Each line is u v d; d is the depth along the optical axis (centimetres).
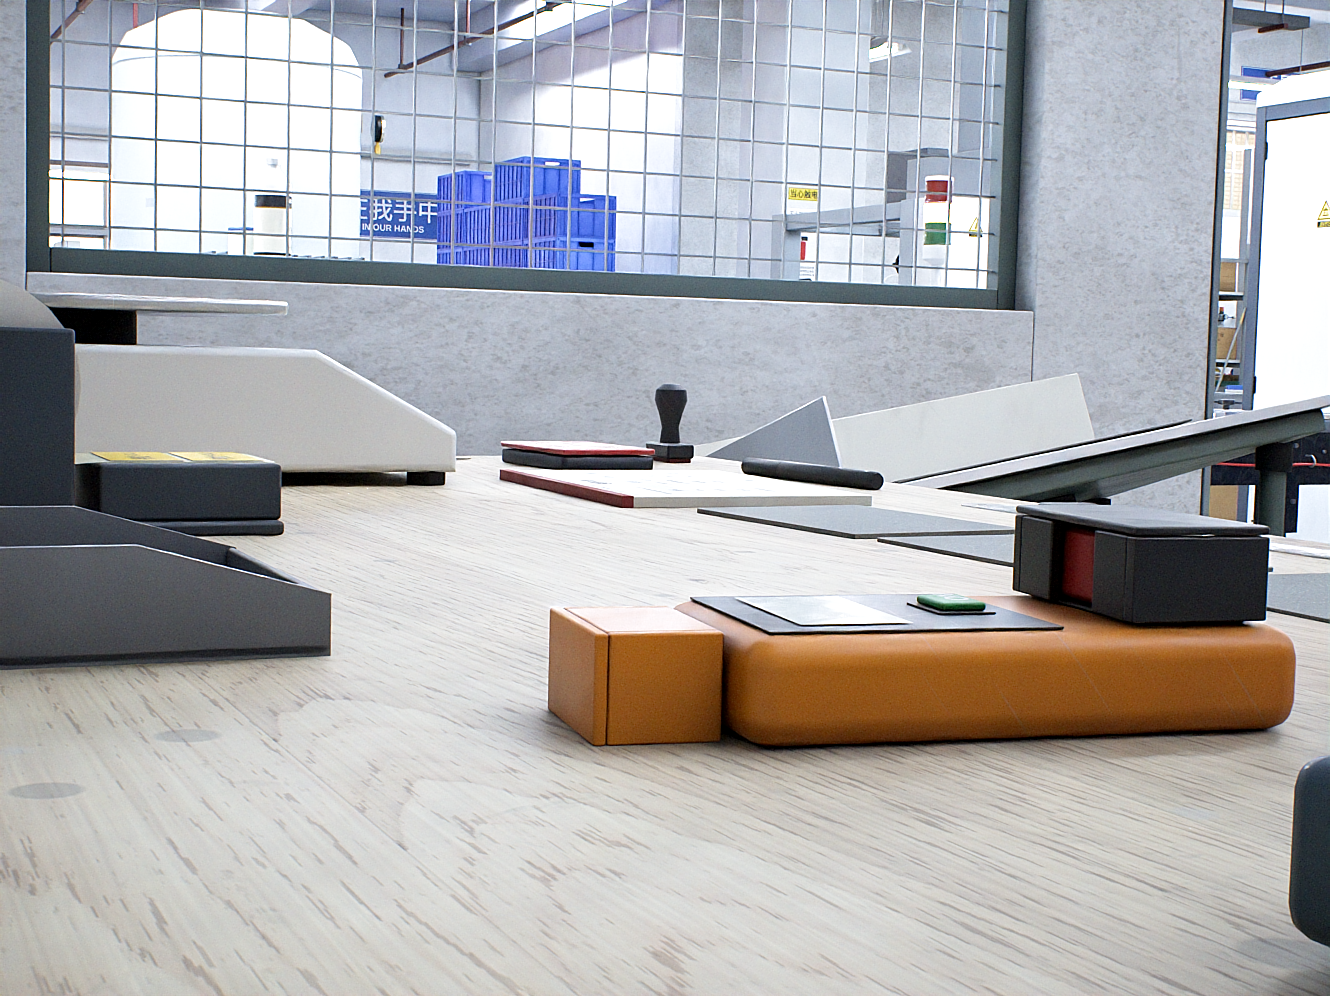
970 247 742.1
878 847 32.1
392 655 50.6
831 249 1096.7
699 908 28.3
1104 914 28.5
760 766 38.1
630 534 85.8
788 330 243.6
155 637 48.3
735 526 91.2
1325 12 1251.8
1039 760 39.4
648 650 39.7
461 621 57.2
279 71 536.1
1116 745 41.2
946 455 238.2
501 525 88.5
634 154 1367.0
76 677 46.1
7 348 76.2
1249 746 41.4
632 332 234.6
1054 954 26.5
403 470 111.6
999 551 80.5
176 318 211.7
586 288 236.5
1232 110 1481.3
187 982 24.4
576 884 29.4
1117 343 265.1
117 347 104.3
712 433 240.3
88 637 47.6
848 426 233.7
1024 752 40.2
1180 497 271.9
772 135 1089.6
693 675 40.1
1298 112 645.1
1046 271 259.3
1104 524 43.2
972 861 31.3
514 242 1251.9
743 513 95.7
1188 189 268.1
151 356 104.9
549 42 233.5
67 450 77.4
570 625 41.4
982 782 37.2
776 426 194.8
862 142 1099.6
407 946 26.1
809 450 189.3
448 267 228.9
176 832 31.8
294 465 108.7
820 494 105.5
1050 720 41.2
